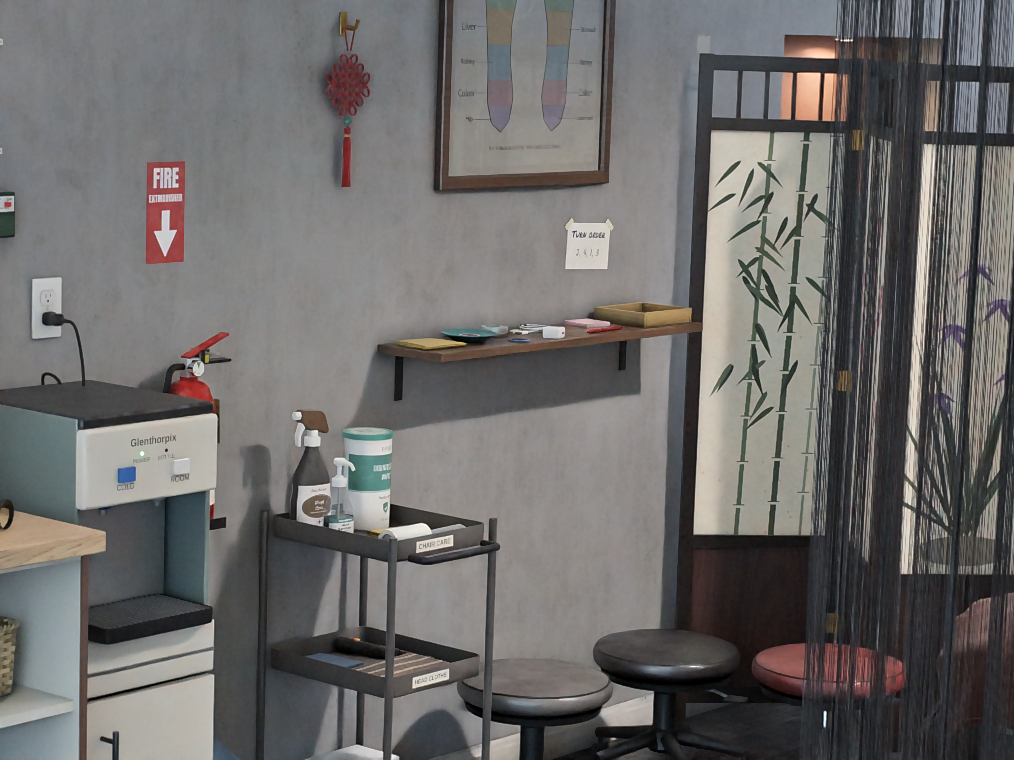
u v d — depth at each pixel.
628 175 6.227
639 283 6.310
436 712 5.917
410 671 5.330
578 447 6.203
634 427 6.363
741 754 6.078
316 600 5.569
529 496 6.082
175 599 4.773
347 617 5.650
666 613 6.558
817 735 3.956
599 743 6.201
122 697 4.617
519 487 6.050
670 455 6.491
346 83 5.420
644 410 6.386
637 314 6.079
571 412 6.166
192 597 4.792
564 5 5.957
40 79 4.831
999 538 3.528
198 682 4.756
